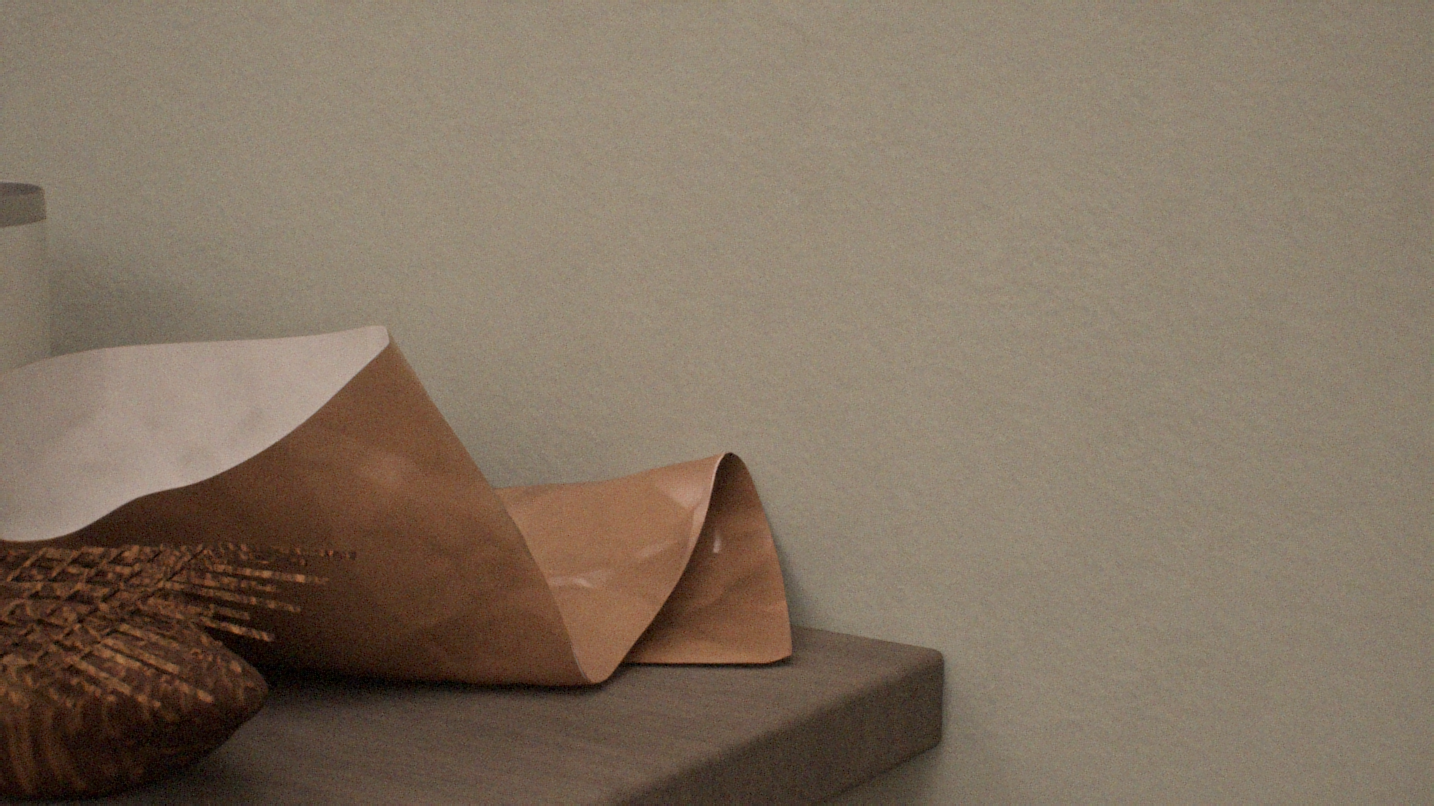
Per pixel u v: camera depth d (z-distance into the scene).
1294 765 0.596
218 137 0.754
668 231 0.672
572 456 0.698
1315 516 0.586
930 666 0.633
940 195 0.627
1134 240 0.601
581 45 0.679
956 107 0.622
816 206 0.647
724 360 0.668
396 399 0.567
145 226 0.774
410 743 0.556
